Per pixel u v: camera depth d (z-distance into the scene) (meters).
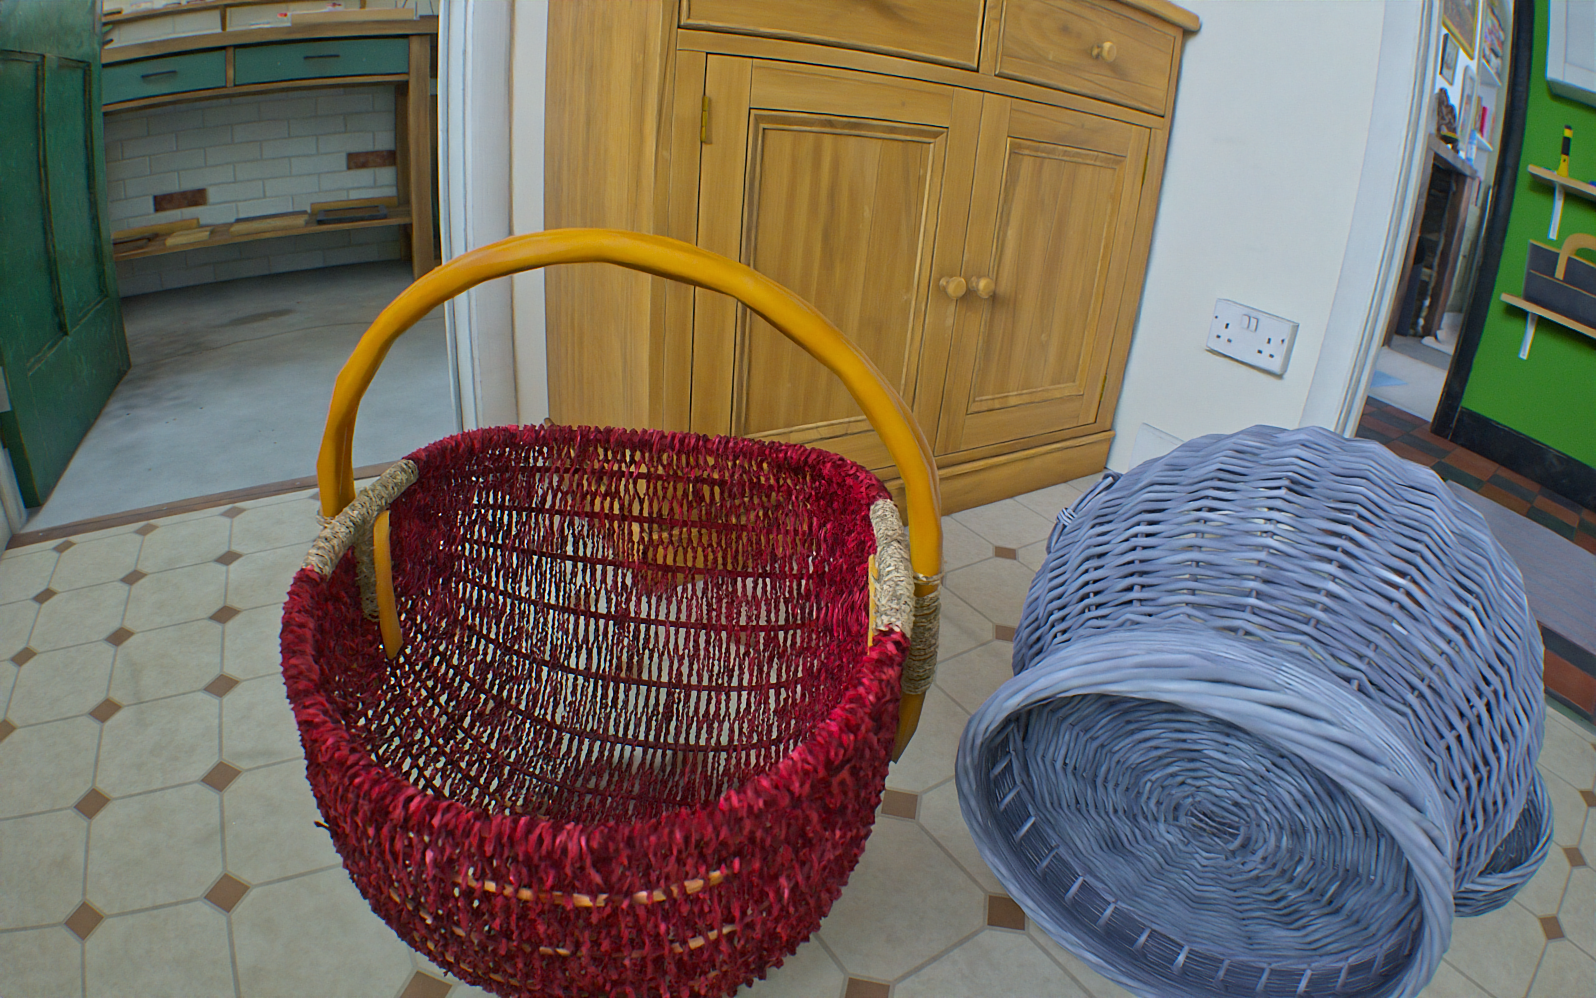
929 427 1.185
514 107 1.065
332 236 2.780
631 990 0.389
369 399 1.560
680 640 0.939
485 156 1.058
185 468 1.211
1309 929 0.447
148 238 2.136
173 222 2.298
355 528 0.503
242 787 0.640
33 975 0.383
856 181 0.946
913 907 0.622
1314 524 0.414
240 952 0.486
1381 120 0.921
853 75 0.873
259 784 0.648
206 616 0.861
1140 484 0.537
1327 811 0.403
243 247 2.594
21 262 0.983
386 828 0.354
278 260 2.694
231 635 0.837
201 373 1.655
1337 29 0.943
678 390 0.926
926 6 0.881
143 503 1.086
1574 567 1.261
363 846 0.374
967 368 1.178
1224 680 0.374
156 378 1.611
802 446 0.698
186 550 0.984
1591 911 0.512
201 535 1.025
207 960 0.469
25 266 1.003
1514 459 1.796
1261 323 1.156
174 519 1.055
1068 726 0.538
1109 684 0.408
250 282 2.556
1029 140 1.064
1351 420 1.104
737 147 0.837
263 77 1.996
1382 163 0.936
